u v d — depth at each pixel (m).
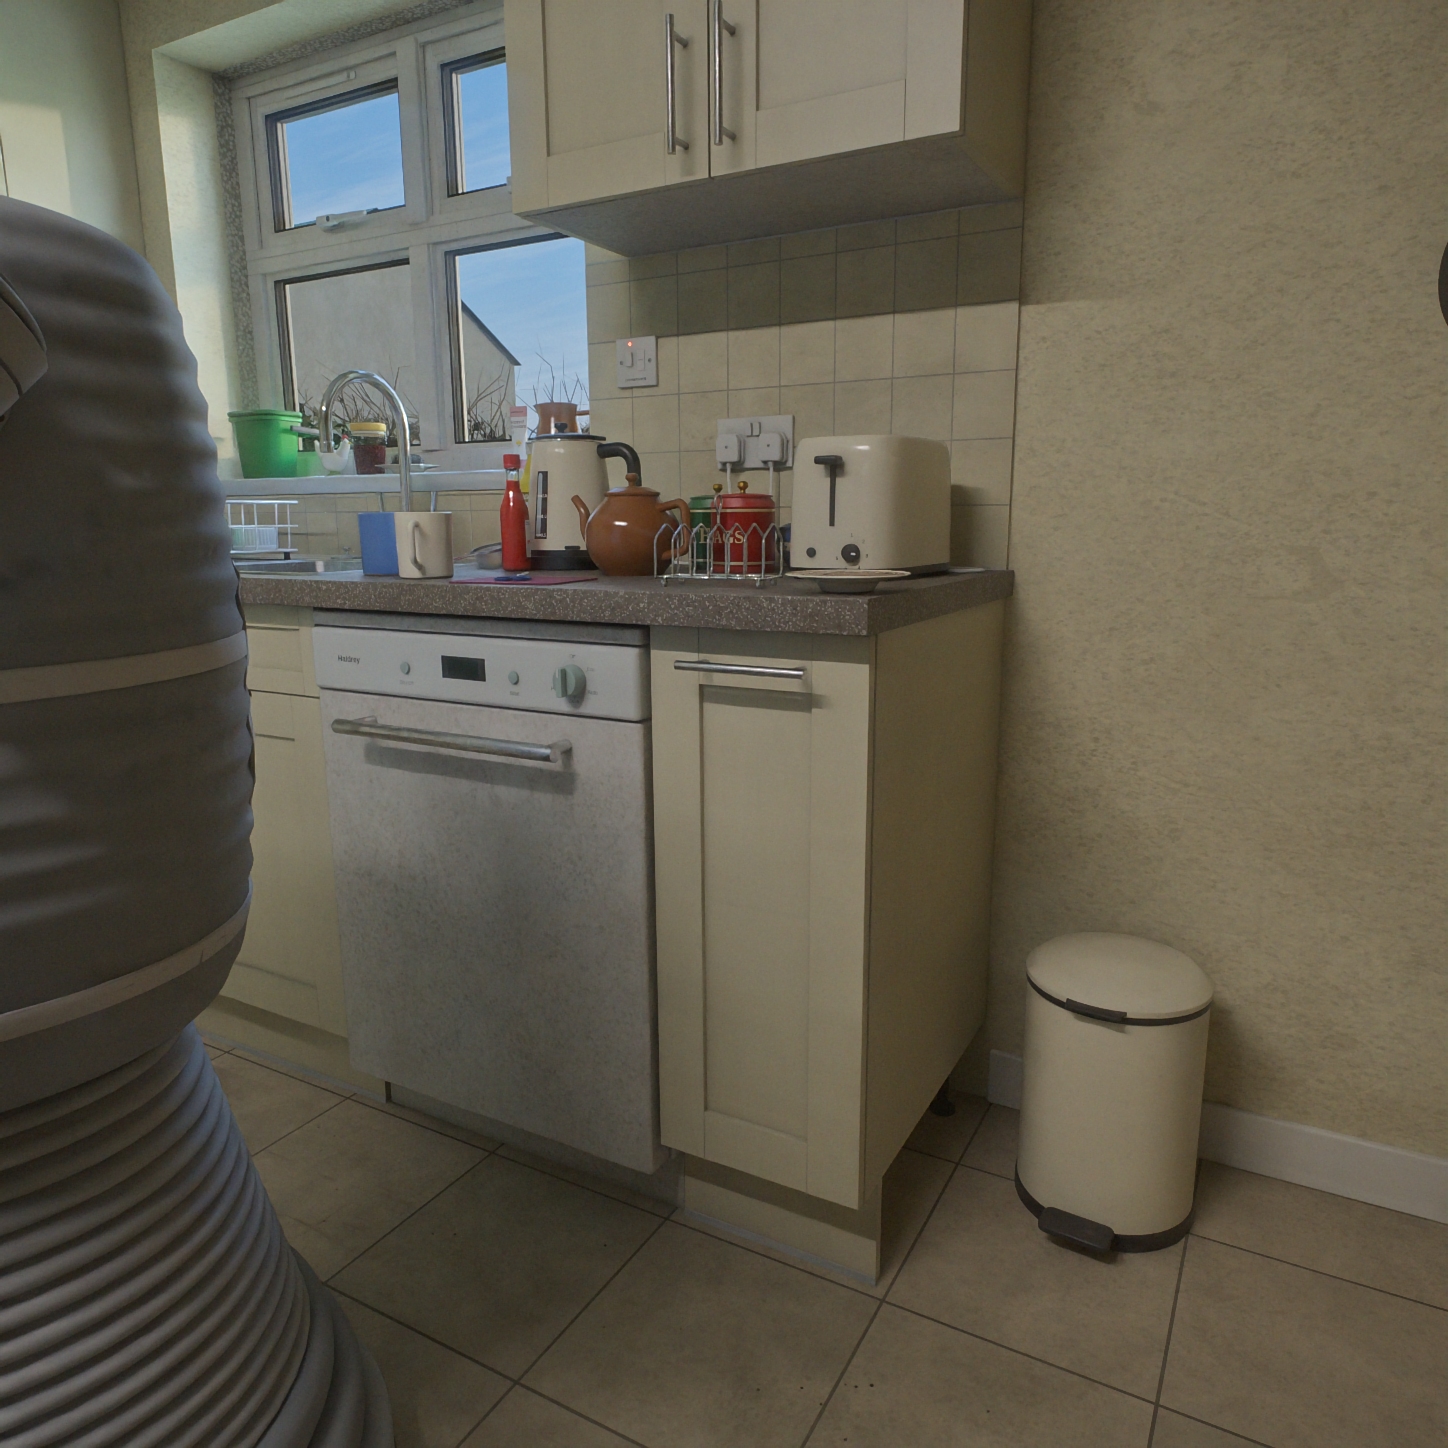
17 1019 0.675
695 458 1.861
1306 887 1.504
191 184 2.487
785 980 1.290
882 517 1.360
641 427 1.904
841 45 1.313
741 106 1.383
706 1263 1.414
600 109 1.495
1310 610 1.441
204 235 2.527
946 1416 1.172
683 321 1.825
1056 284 1.528
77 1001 0.700
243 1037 1.983
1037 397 1.568
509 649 1.382
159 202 2.454
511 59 1.544
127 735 0.699
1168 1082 1.384
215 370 2.583
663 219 1.620
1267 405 1.424
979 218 1.555
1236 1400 1.190
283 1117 1.766
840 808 1.202
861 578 1.141
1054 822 1.668
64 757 0.664
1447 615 1.365
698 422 1.845
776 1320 1.313
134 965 0.732
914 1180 1.587
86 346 0.668
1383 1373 1.226
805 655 1.190
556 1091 1.490
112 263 0.702
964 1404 1.188
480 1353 1.265
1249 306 1.414
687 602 1.208
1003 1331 1.293
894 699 1.231
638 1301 1.347
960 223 1.569
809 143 1.347
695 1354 1.261
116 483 0.681
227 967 0.840
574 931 1.420
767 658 1.215
